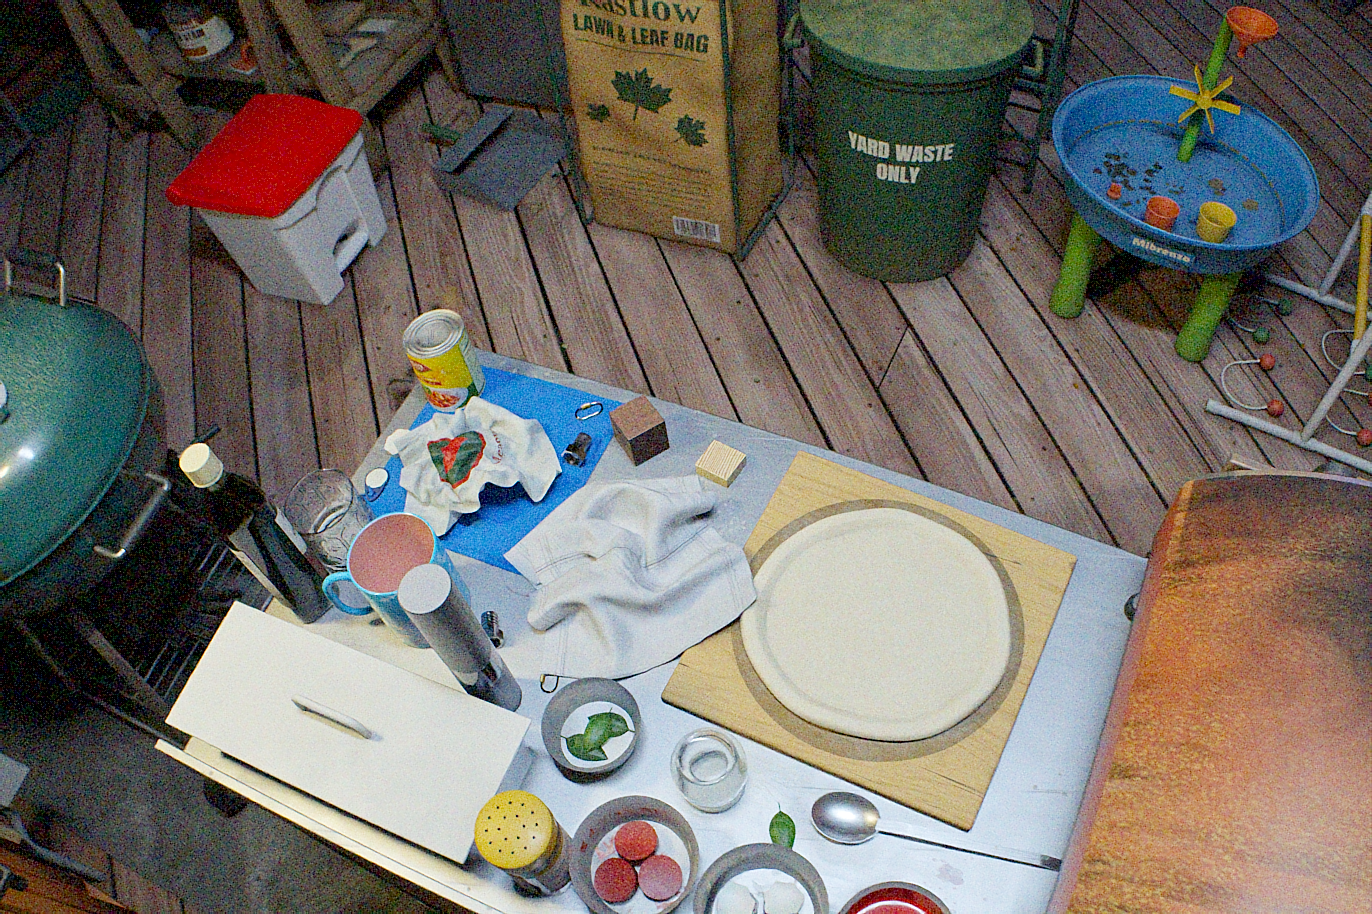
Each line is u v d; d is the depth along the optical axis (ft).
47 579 4.173
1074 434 7.296
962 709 3.201
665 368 7.556
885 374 7.565
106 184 8.903
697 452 3.724
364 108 8.133
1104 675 3.353
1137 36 9.629
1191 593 2.688
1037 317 7.780
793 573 3.441
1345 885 2.125
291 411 7.477
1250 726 2.385
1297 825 2.218
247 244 7.314
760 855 2.991
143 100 8.376
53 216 8.739
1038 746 3.252
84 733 6.334
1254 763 2.332
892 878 3.081
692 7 5.989
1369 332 6.055
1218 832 2.286
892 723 3.196
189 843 6.020
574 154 8.675
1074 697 3.321
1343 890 2.121
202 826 6.069
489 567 3.532
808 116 8.881
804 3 6.189
